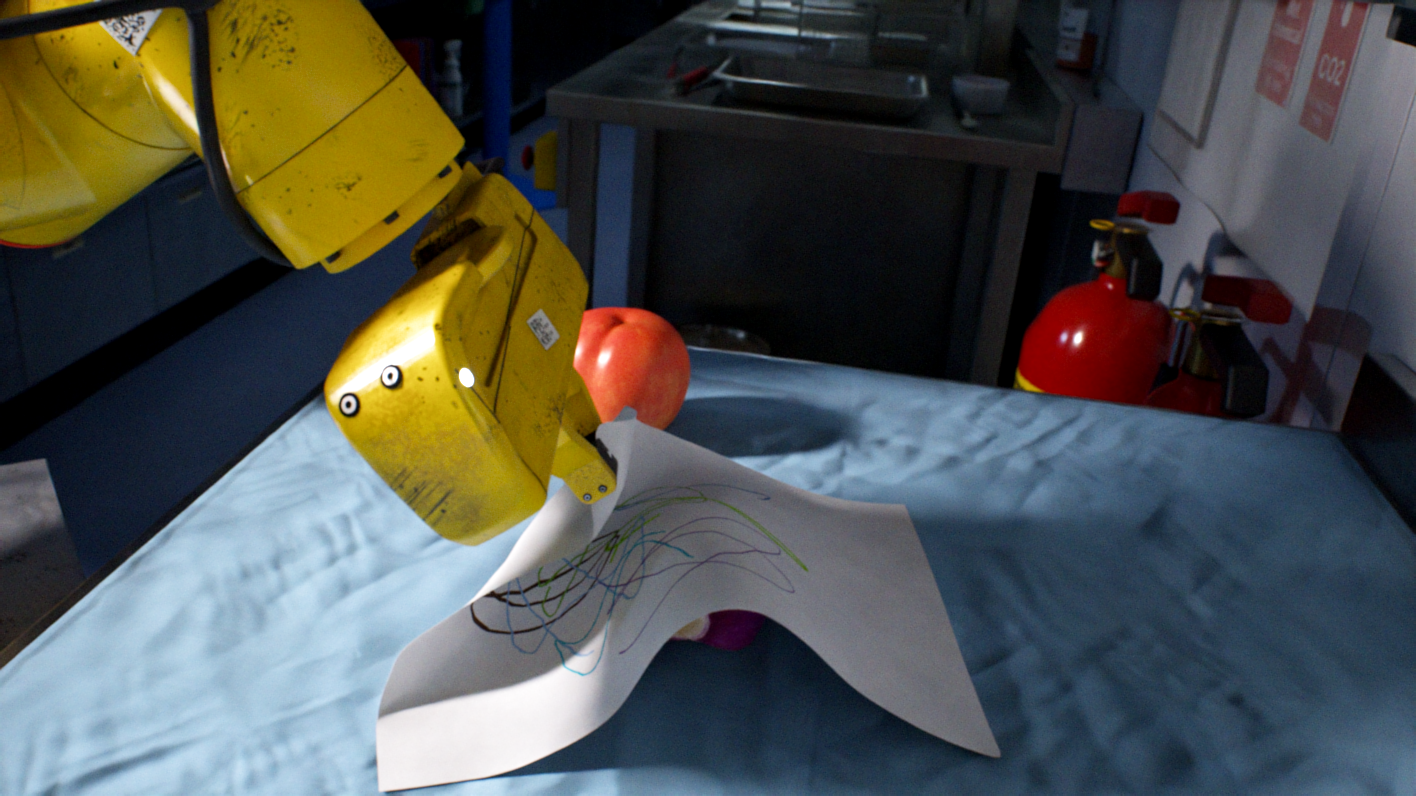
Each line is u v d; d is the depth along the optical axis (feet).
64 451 8.175
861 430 2.480
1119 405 2.726
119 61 1.284
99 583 1.786
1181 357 3.457
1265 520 2.258
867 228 7.828
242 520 1.975
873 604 1.811
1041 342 3.985
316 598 1.789
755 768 1.524
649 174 7.669
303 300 11.174
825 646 1.546
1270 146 3.638
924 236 7.787
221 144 1.313
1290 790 1.565
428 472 1.274
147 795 1.402
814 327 8.154
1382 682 1.805
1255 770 1.596
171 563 1.844
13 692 1.547
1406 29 1.834
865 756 1.562
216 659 1.640
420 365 1.241
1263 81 3.759
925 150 5.620
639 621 1.564
